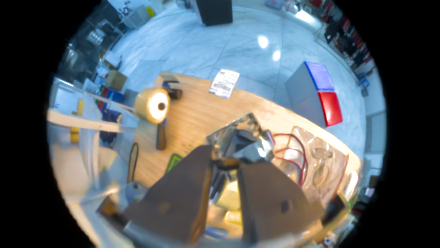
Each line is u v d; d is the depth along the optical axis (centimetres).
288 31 112.0
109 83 111.9
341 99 86.1
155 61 135.2
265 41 114.3
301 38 107.2
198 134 33.4
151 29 162.5
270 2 112.2
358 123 70.4
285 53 108.2
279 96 103.6
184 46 130.4
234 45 119.0
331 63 93.4
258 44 114.9
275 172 5.7
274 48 111.1
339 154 23.9
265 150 6.8
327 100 50.9
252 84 109.2
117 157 62.8
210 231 24.9
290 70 104.9
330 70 93.5
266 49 112.4
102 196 21.3
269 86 106.4
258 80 108.9
